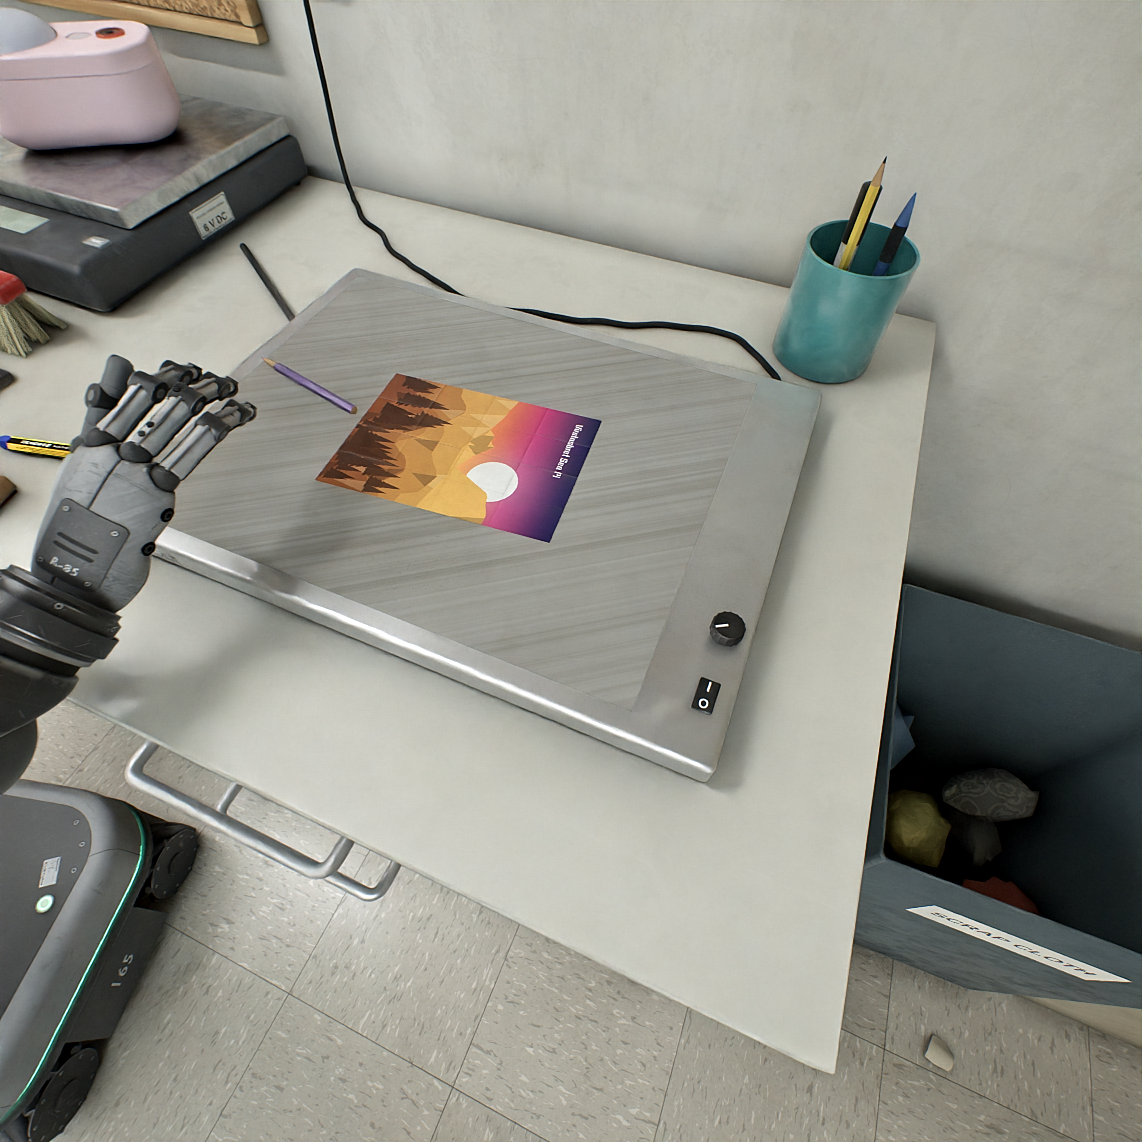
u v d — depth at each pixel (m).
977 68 0.468
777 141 0.554
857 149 0.535
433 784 0.344
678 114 0.568
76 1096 0.887
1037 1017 0.989
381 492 0.428
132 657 0.385
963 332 0.616
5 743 0.289
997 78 0.467
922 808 1.010
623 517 0.420
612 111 0.587
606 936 0.304
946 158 0.516
